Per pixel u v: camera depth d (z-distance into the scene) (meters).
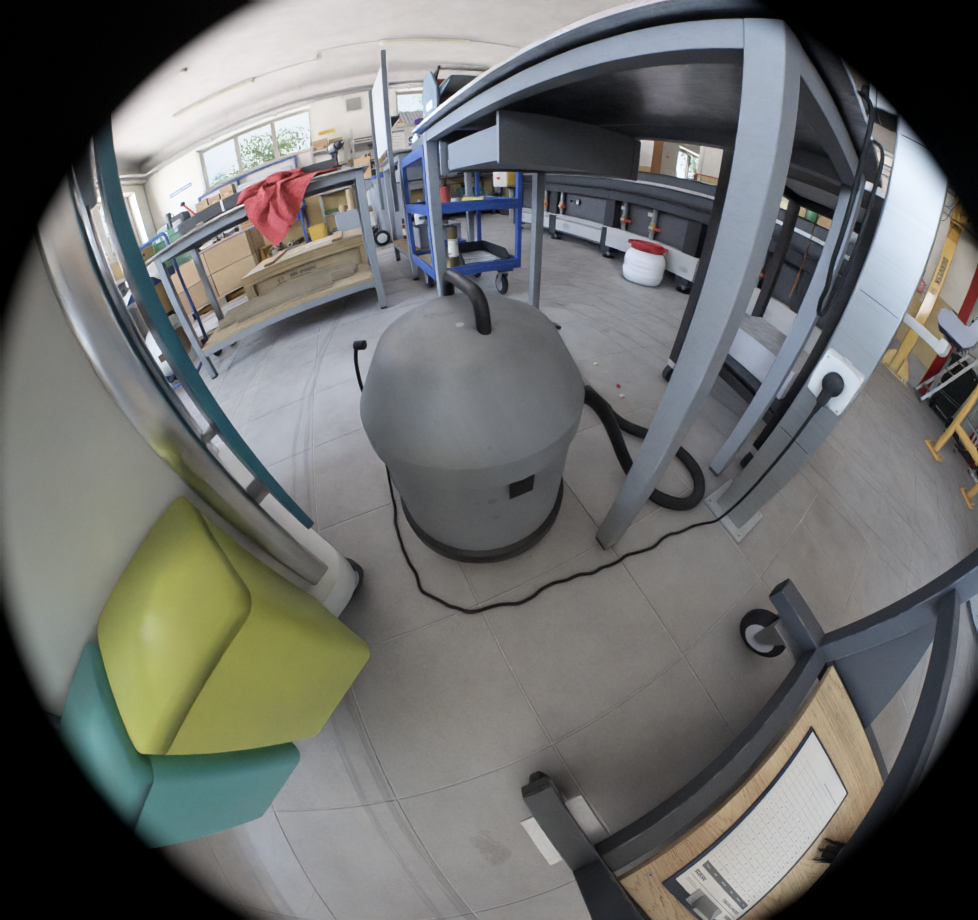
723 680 0.419
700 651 0.469
